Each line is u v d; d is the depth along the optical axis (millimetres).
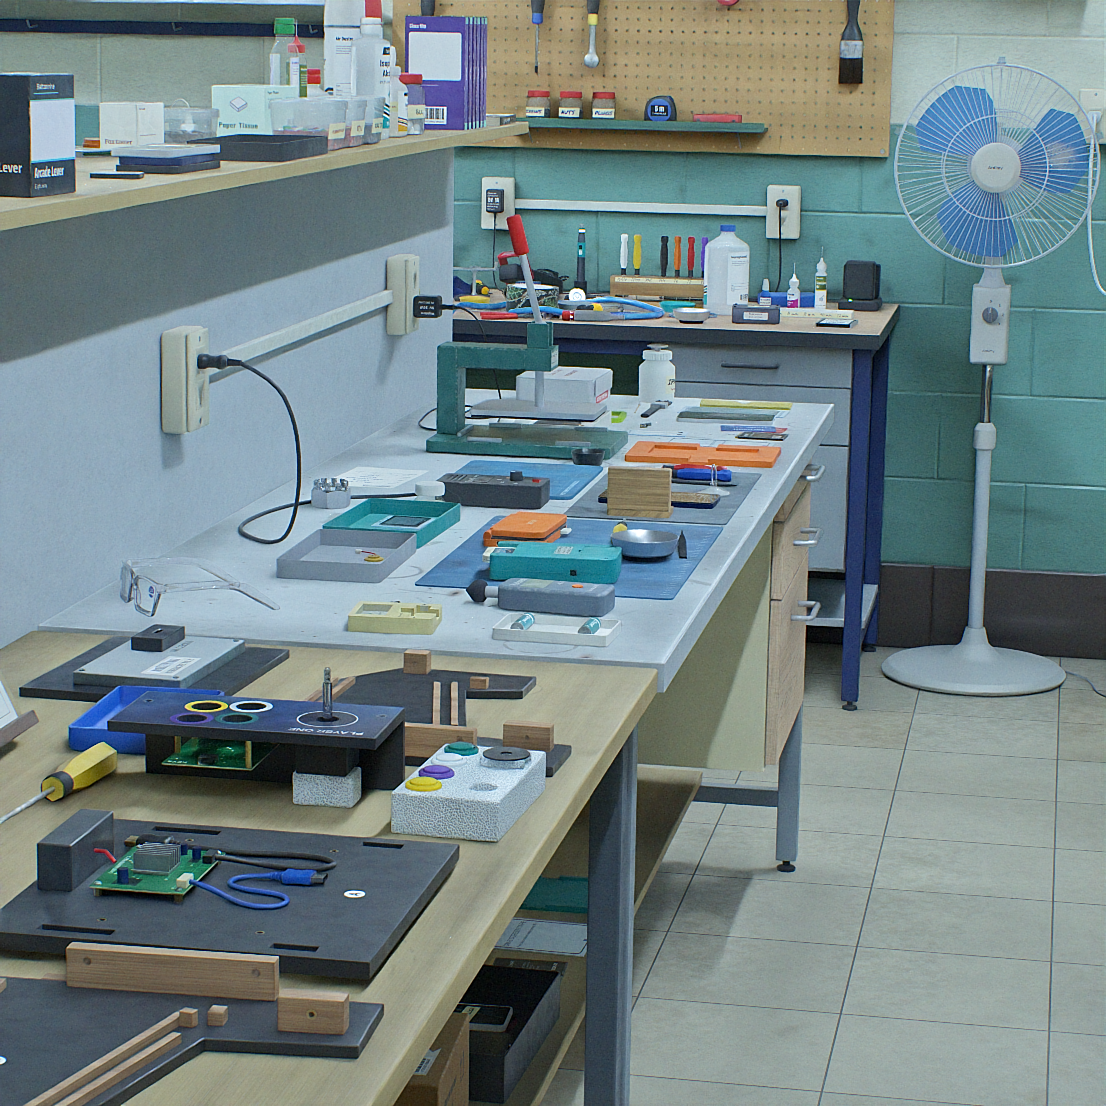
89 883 1883
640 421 4247
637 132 6129
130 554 3036
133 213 2986
